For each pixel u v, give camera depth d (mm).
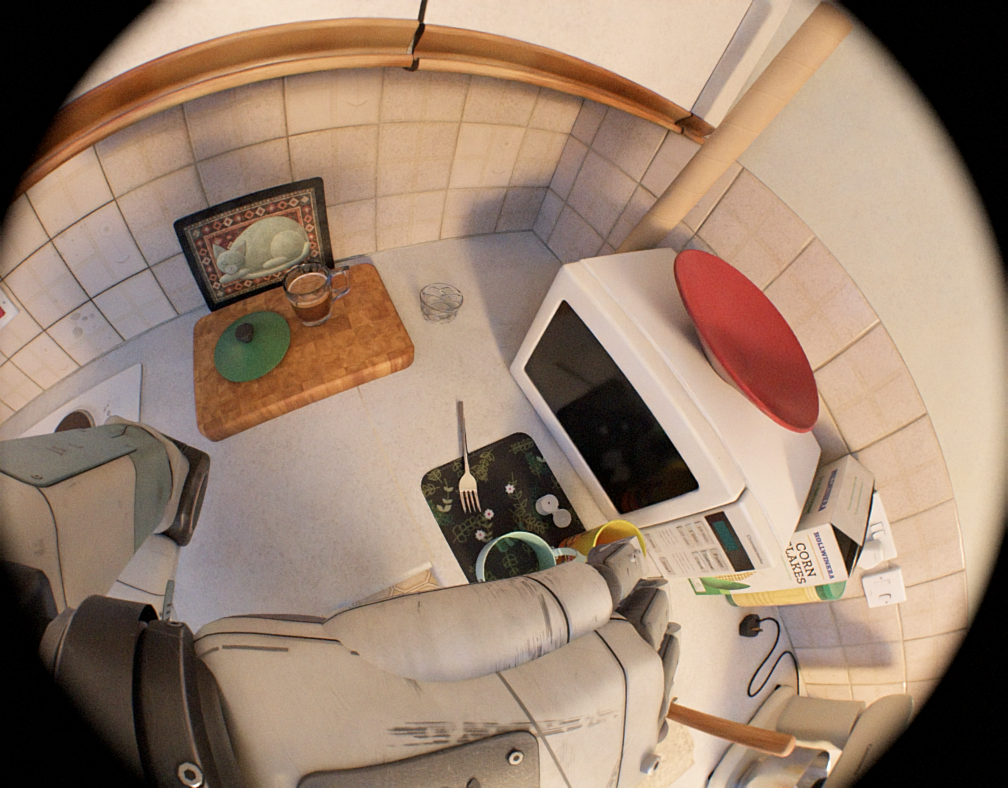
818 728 212
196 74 86
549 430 534
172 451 151
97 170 154
